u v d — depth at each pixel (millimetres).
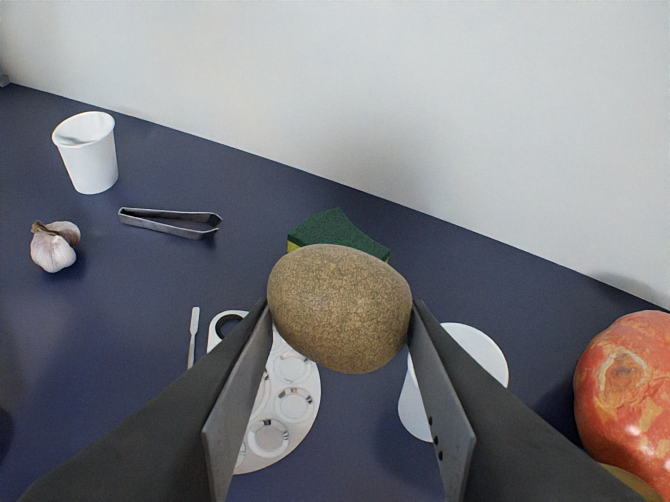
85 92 668
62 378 373
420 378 141
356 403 387
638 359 321
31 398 355
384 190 561
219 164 591
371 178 558
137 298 440
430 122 477
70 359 386
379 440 365
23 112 663
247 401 125
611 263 483
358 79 478
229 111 579
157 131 635
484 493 73
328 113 522
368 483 340
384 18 421
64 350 392
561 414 387
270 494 328
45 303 424
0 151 589
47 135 619
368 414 380
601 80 366
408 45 430
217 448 92
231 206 539
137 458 72
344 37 452
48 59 653
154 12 519
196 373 107
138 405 366
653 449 282
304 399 385
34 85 711
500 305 470
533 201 482
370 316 140
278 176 583
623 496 58
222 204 540
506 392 97
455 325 355
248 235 510
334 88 498
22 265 453
